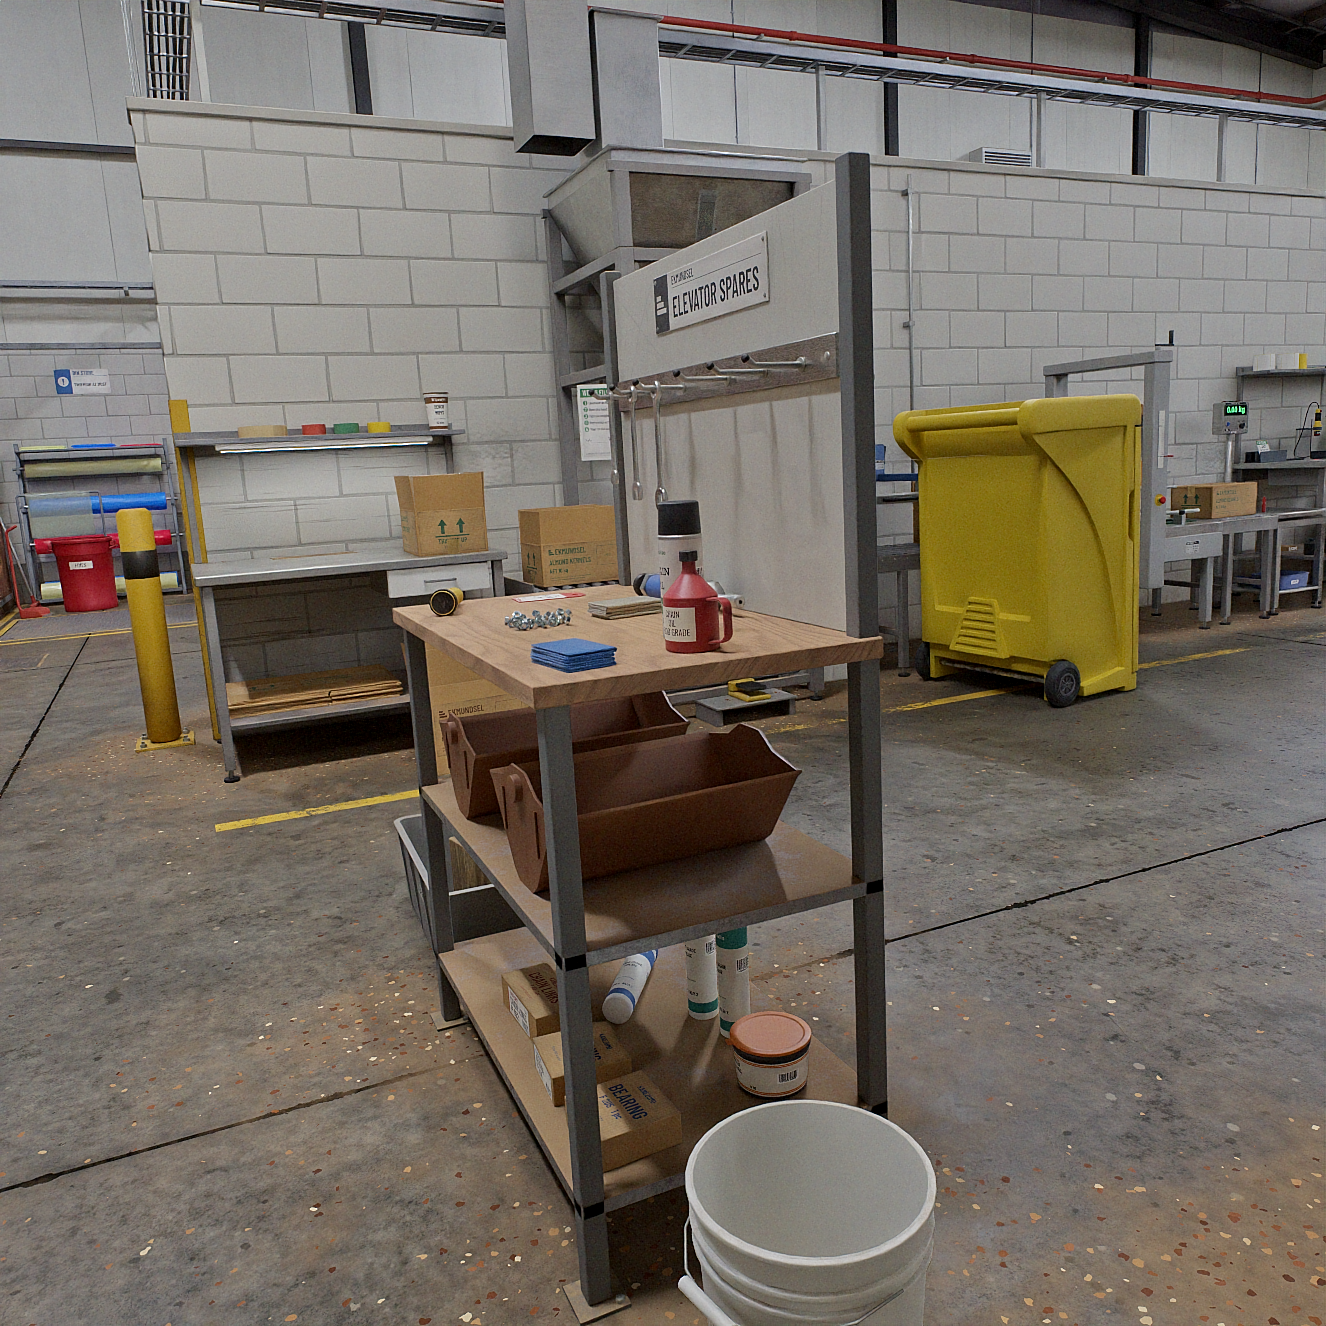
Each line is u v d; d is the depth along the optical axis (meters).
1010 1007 2.190
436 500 4.370
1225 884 2.724
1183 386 7.010
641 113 4.482
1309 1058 1.958
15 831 3.680
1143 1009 2.155
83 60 10.732
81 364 11.096
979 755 3.957
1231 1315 1.401
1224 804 3.303
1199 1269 1.480
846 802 3.513
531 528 4.703
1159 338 6.862
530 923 1.496
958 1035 2.097
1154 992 2.218
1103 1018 2.129
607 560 4.751
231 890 3.043
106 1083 2.090
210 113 4.459
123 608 10.295
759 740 1.719
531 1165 1.777
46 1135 1.932
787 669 1.440
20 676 6.788
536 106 4.304
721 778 1.840
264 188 4.595
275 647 4.877
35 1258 1.623
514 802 1.571
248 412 4.692
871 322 1.430
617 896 1.555
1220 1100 1.850
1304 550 6.982
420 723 2.128
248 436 4.498
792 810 3.463
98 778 4.296
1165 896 2.672
